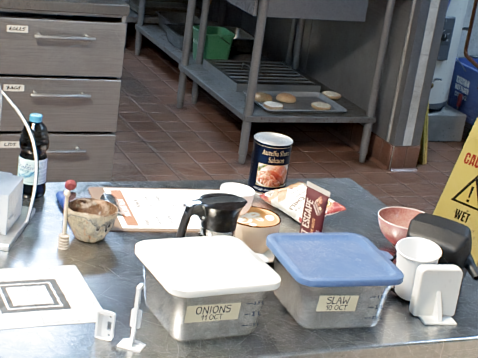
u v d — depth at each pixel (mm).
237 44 6713
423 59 5478
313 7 5293
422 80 5521
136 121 5838
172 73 6890
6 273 1856
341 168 5557
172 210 2217
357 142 5905
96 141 4280
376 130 5738
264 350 1723
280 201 2283
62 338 1674
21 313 1731
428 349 1836
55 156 4235
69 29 4079
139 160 5251
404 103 5526
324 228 2250
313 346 1758
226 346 1719
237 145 5685
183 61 6070
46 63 4091
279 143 2364
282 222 2249
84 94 4146
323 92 5856
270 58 6887
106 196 2215
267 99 5564
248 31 7183
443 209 4535
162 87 6546
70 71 4138
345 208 2378
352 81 5959
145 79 6661
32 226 2058
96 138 4275
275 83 5810
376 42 5729
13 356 1606
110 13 4115
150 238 2079
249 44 6744
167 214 2193
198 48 6182
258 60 5225
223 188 2052
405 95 5511
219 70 5898
